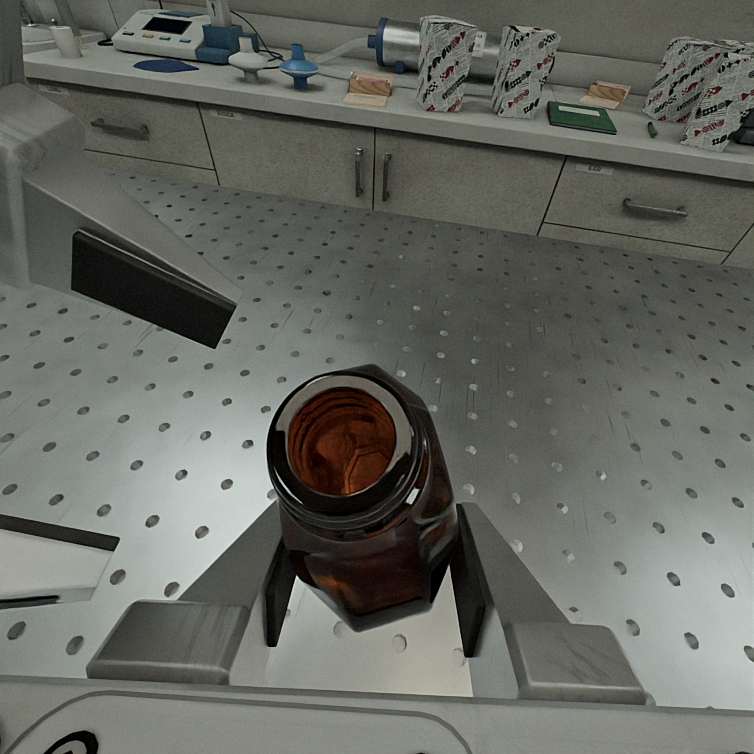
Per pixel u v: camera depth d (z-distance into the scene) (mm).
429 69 822
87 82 935
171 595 338
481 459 442
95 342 521
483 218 1016
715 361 591
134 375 488
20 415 436
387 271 693
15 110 65
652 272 762
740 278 772
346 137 936
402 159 948
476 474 429
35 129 65
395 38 1087
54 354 501
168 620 59
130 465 405
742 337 638
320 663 304
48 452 408
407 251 746
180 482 397
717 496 432
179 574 339
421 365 538
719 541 397
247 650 62
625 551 383
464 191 975
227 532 367
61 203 67
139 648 55
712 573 375
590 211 952
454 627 328
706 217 912
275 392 486
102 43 1101
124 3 1298
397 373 530
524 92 866
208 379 492
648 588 361
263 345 543
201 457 418
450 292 663
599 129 869
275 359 525
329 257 710
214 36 1042
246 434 441
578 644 62
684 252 980
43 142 66
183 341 535
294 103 882
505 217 1003
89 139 1067
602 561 374
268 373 507
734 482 447
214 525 370
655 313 667
